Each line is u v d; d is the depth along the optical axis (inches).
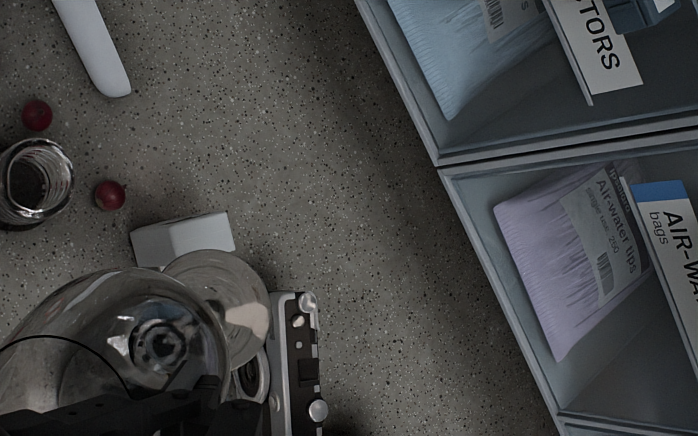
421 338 32.51
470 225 22.63
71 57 26.19
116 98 26.90
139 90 27.32
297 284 29.91
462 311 33.60
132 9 27.31
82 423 8.05
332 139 30.97
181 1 28.21
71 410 8.33
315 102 30.69
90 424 8.14
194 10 28.45
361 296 31.23
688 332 18.39
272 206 29.58
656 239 17.80
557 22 16.89
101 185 25.86
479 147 21.15
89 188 26.30
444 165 22.39
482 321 34.10
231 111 28.97
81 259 26.05
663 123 16.13
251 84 29.41
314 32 30.82
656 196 17.22
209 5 28.74
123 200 26.06
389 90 32.38
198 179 28.23
